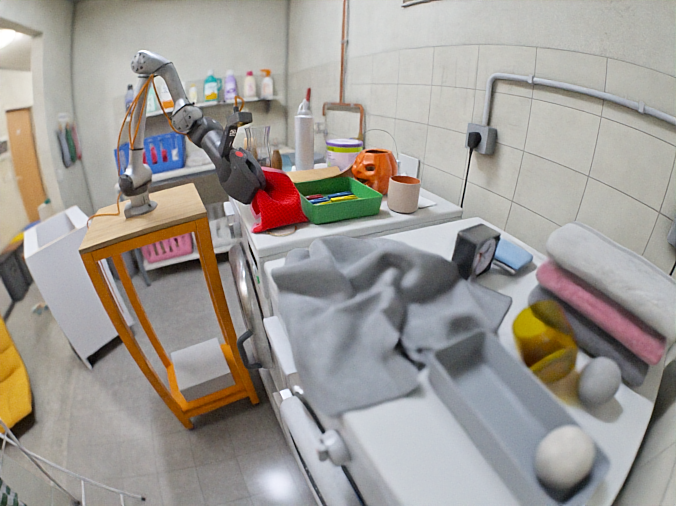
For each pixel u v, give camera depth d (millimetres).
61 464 647
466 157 827
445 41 734
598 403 213
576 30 364
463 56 695
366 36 1081
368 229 641
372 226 643
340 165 988
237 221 832
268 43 1898
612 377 207
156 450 921
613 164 419
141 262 1837
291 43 1893
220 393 1115
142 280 2003
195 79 1793
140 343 1456
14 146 1627
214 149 601
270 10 1730
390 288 369
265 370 1254
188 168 1744
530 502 147
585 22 332
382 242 513
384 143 1198
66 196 1341
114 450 845
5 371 772
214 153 602
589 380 227
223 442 1037
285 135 2412
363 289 422
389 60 999
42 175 2365
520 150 645
